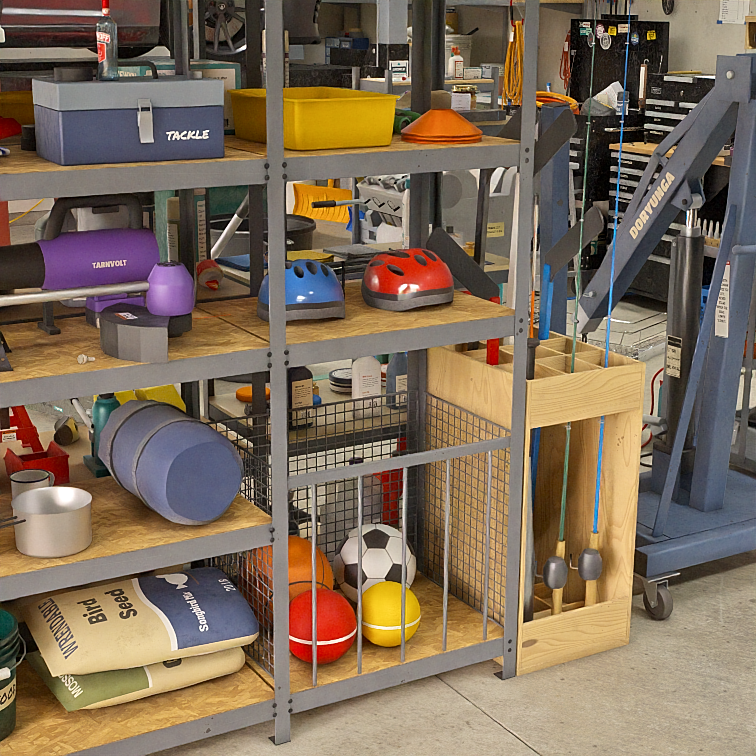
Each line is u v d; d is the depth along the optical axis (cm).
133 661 304.4
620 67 819.8
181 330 292.4
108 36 271.6
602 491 372.2
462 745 321.9
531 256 783.1
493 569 355.1
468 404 357.8
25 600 349.5
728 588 408.1
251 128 314.7
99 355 288.3
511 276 364.2
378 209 520.7
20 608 322.0
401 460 320.8
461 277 346.3
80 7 752.6
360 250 400.5
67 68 272.3
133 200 310.5
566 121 336.8
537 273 797.6
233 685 324.1
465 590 370.9
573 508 384.3
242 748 320.0
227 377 618.5
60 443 366.1
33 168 266.3
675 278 409.7
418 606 341.6
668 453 421.9
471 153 310.7
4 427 353.7
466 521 366.0
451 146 309.3
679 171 402.1
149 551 293.0
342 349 305.6
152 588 323.2
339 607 329.1
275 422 300.9
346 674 329.7
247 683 325.1
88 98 268.6
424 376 373.2
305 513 410.3
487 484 336.7
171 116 277.1
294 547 344.9
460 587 372.9
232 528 303.4
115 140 273.0
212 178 280.5
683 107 749.5
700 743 323.5
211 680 326.4
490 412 349.5
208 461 298.7
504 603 355.3
